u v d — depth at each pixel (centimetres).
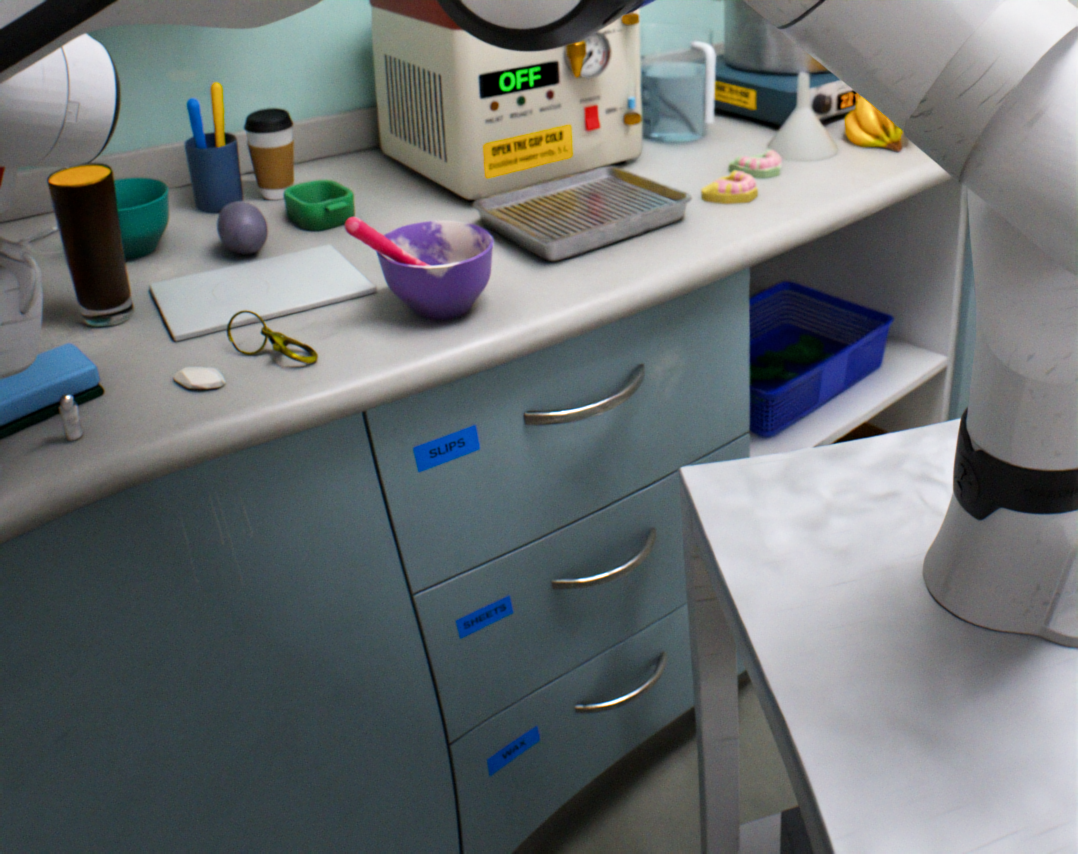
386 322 80.1
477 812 82.4
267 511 64.2
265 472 64.2
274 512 64.7
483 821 83.1
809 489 71.7
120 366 64.7
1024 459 53.2
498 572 83.0
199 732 60.7
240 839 64.2
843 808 40.1
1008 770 42.0
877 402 135.9
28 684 52.6
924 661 51.2
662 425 99.0
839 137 143.1
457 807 80.8
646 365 96.4
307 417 65.2
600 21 42.1
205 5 44.3
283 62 120.0
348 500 70.2
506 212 103.9
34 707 53.0
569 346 88.4
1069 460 52.5
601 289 90.6
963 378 150.5
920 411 154.3
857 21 46.8
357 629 70.6
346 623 69.8
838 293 163.9
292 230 98.7
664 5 172.3
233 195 102.3
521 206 106.0
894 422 158.4
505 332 81.0
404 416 74.6
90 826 56.7
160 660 58.0
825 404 135.5
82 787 55.8
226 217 88.1
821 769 42.5
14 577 51.0
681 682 106.4
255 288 81.6
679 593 104.1
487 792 83.1
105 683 55.6
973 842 38.2
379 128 124.6
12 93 43.9
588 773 94.8
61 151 48.7
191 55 109.4
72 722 54.6
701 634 74.0
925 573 60.0
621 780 106.8
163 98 106.6
